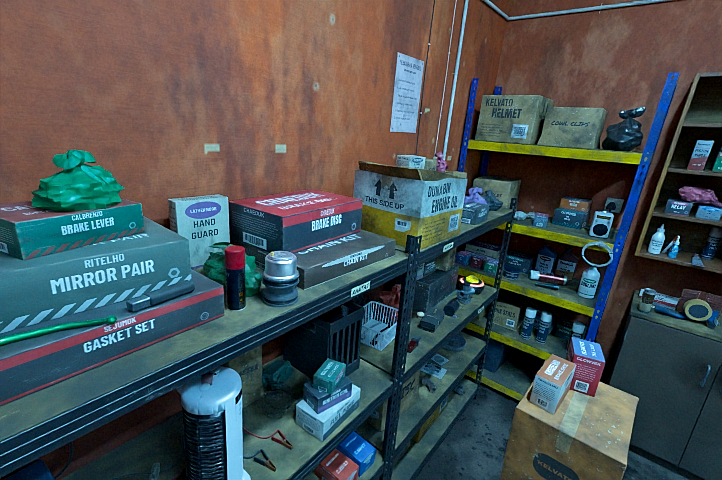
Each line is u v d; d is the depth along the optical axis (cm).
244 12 110.0
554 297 231.4
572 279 254.4
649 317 207.8
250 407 128.4
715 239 208.6
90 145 88.6
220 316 82.3
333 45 140.1
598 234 216.8
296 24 125.0
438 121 218.6
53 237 65.4
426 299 199.4
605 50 230.0
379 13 155.8
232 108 114.2
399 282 207.4
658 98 219.5
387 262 122.8
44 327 61.9
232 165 118.8
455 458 215.8
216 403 84.7
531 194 271.3
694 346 198.7
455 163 251.9
